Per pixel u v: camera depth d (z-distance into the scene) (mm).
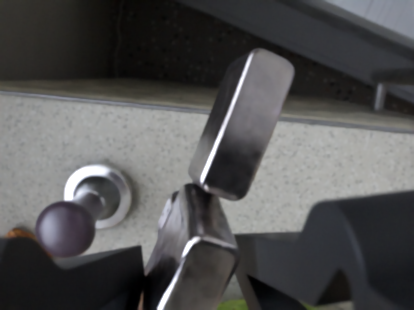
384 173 351
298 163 352
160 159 355
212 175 98
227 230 95
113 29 1156
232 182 99
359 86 1165
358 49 935
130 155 355
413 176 351
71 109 349
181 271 88
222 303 337
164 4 1138
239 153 98
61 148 356
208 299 90
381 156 348
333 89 1169
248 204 361
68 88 435
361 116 437
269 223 363
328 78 1163
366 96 1169
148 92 504
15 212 370
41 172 361
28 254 54
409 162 348
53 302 60
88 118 350
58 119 351
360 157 349
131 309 101
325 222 54
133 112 348
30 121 353
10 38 617
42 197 366
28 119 352
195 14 1141
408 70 507
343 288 58
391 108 1174
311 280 61
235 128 97
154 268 111
